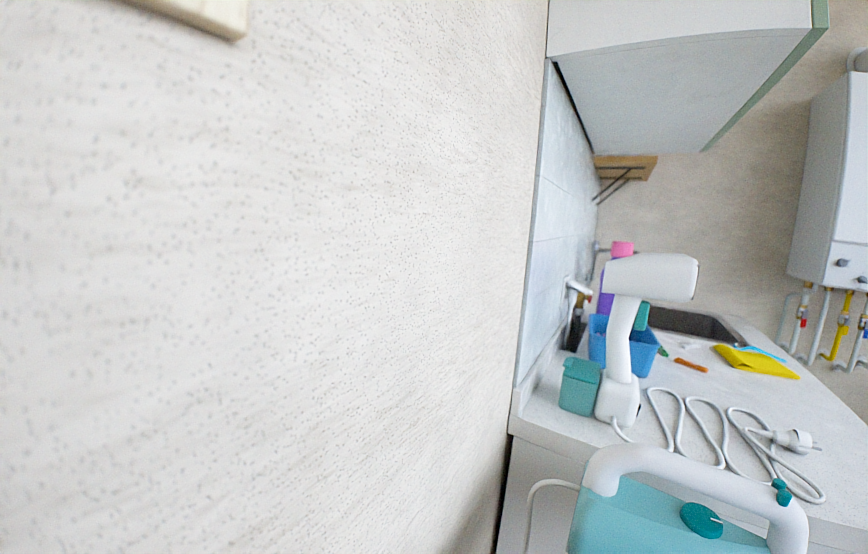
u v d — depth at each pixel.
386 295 0.198
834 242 0.825
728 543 0.263
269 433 0.138
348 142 0.154
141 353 0.094
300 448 0.155
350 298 0.171
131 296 0.090
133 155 0.085
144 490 0.097
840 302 1.002
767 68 0.360
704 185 1.215
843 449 0.411
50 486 0.075
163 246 0.095
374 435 0.207
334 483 0.180
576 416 0.519
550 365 0.708
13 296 0.067
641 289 0.447
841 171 0.791
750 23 0.292
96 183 0.079
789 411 0.527
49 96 0.066
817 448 0.395
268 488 0.141
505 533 0.554
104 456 0.087
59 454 0.077
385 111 0.173
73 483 0.080
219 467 0.120
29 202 0.067
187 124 0.095
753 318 1.173
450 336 0.285
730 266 1.199
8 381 0.067
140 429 0.095
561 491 0.485
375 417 0.206
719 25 0.308
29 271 0.069
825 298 0.981
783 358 0.775
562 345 0.871
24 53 0.060
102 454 0.086
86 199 0.077
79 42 0.069
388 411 0.218
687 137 0.711
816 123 0.932
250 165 0.115
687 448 0.440
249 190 0.117
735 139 1.134
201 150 0.100
